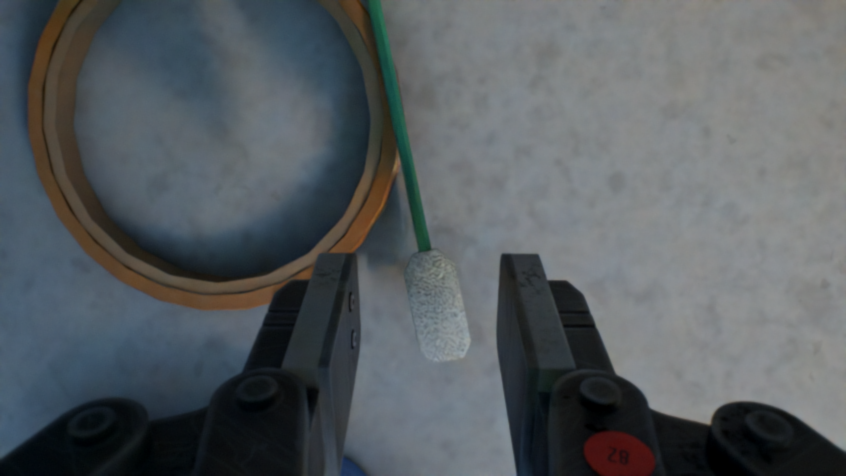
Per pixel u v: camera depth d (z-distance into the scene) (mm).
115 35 158
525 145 154
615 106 151
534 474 93
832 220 150
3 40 160
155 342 167
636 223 154
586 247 156
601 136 152
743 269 153
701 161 151
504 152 154
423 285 144
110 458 73
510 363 108
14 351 170
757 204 151
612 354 158
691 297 155
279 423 78
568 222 155
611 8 148
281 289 116
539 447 89
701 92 149
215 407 80
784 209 151
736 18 147
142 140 161
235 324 165
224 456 73
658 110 150
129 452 74
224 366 166
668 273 155
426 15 152
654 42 149
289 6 154
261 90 157
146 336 167
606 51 150
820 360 155
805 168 149
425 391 163
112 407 81
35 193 165
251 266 163
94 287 167
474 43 152
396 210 158
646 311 156
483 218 157
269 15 155
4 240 167
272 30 155
